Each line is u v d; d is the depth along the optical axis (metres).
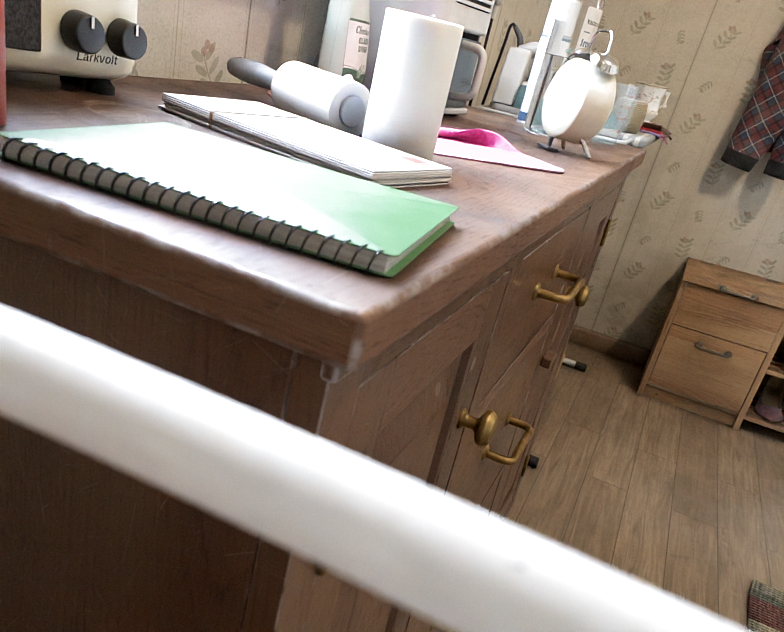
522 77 1.523
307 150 0.541
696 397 2.495
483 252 0.441
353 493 0.100
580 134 0.975
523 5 1.976
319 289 0.308
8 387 0.115
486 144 0.879
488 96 1.972
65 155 0.368
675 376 2.502
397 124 0.645
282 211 0.364
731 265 2.639
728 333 2.403
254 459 0.104
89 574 0.420
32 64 0.549
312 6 1.051
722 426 2.477
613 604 0.090
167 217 0.353
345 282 0.324
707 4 2.468
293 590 0.381
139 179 0.360
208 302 0.320
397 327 0.333
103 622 0.426
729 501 2.023
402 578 0.096
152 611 0.408
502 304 0.654
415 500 0.099
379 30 1.027
